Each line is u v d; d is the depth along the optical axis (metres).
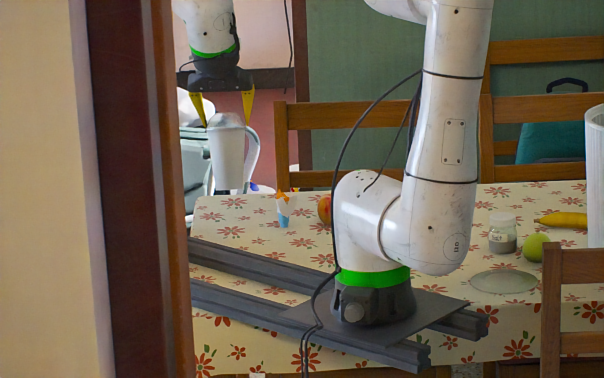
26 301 1.145
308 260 3.390
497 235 3.363
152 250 1.219
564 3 4.516
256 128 7.209
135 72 1.179
